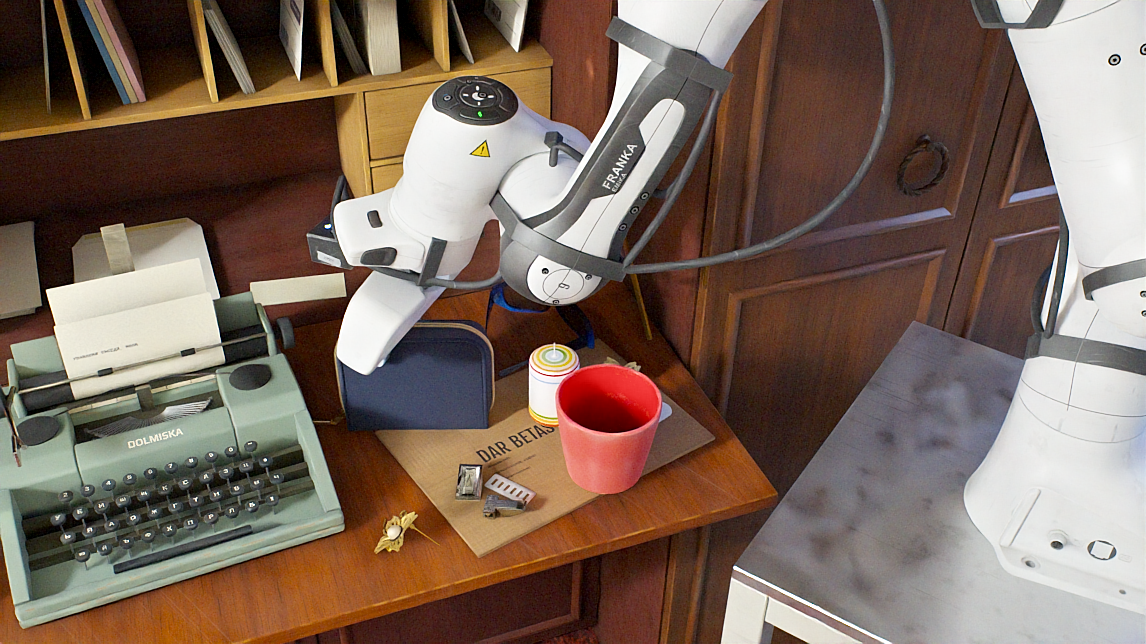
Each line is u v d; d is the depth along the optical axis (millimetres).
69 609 999
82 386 1128
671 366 1319
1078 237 850
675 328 1333
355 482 1154
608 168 892
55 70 1422
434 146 948
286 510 1098
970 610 992
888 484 1116
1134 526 979
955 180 1279
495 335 1358
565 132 1007
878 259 1310
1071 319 946
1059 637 971
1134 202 803
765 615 1039
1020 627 979
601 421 1187
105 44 1303
